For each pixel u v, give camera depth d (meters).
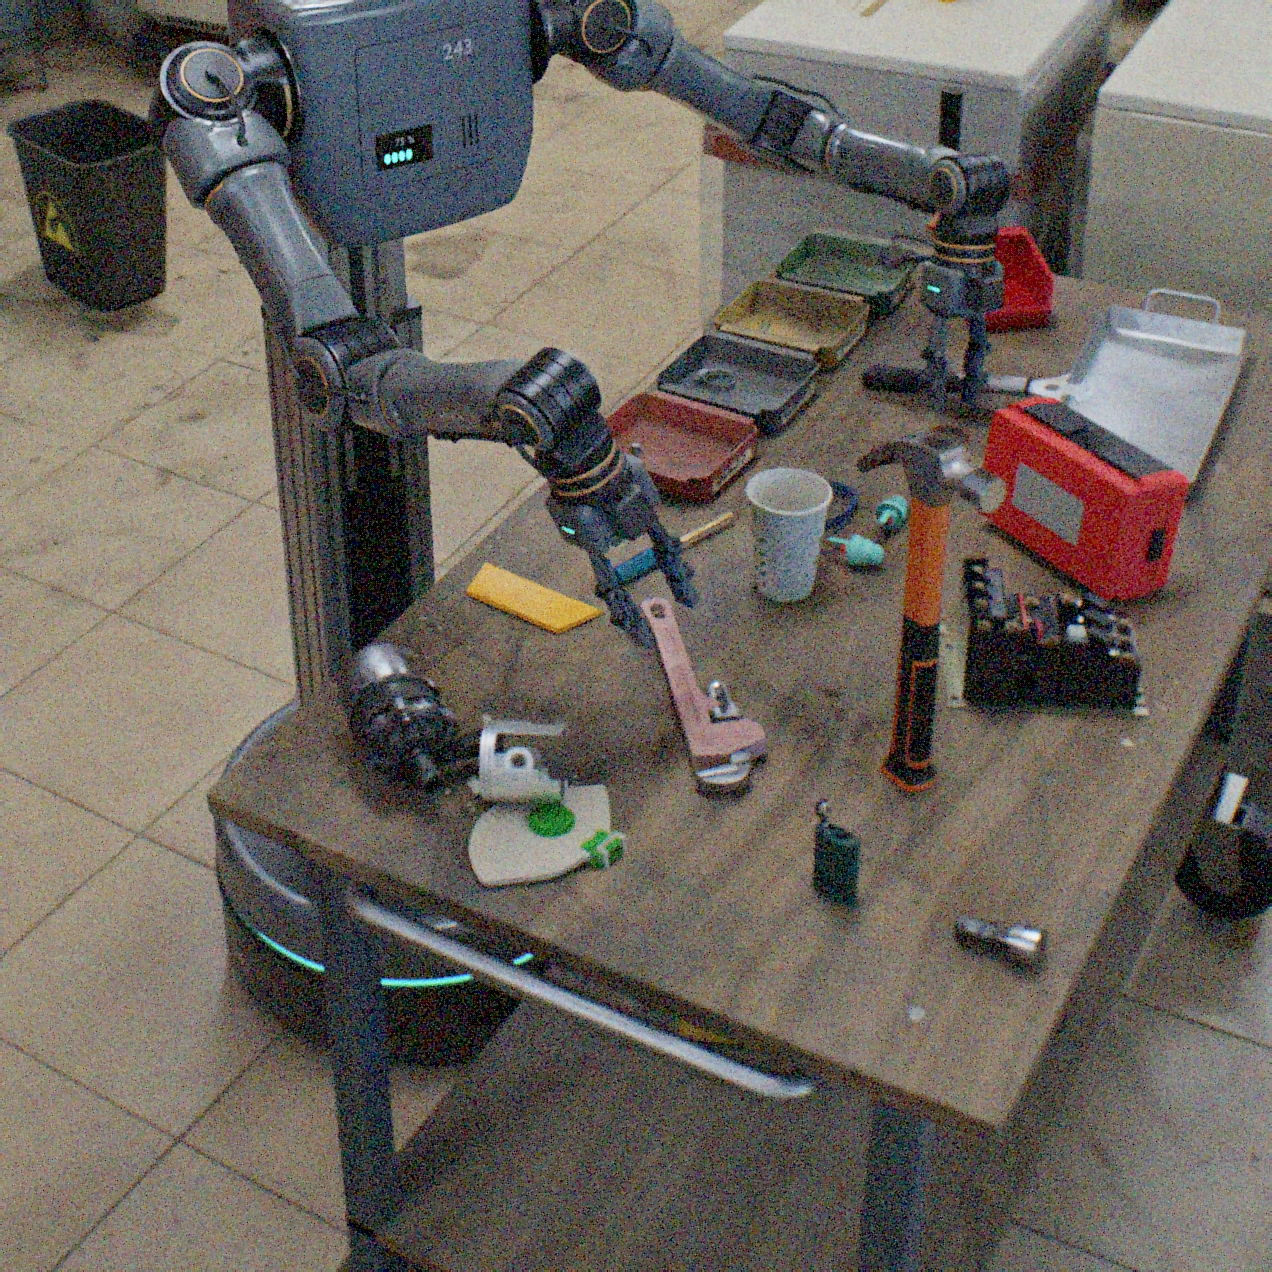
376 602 2.517
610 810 1.647
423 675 1.834
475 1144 1.985
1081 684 1.704
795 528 1.850
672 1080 2.043
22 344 4.348
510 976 1.537
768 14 3.473
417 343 2.416
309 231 1.942
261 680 3.211
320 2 2.018
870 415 2.202
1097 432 1.902
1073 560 1.864
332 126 2.045
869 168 2.204
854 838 1.503
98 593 3.464
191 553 3.562
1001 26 3.343
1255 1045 2.353
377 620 2.528
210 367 4.199
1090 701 1.709
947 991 1.431
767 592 1.899
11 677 3.256
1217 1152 2.212
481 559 2.001
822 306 2.401
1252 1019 2.392
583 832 1.610
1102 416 2.155
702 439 2.172
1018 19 3.370
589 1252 1.852
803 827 1.609
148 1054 2.497
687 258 4.522
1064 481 1.864
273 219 1.928
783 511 1.923
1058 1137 2.261
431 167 2.099
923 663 1.592
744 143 2.338
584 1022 1.497
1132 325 2.317
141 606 3.421
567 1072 2.065
